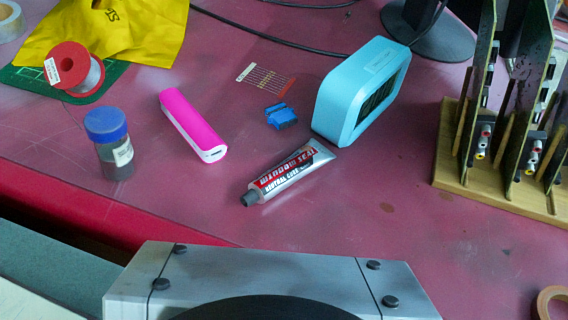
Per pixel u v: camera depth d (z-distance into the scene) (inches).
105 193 15.32
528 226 16.55
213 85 20.08
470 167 16.13
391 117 20.01
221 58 21.58
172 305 5.37
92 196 15.17
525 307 14.19
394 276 6.65
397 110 20.41
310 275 6.42
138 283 5.71
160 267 6.21
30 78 18.81
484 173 17.57
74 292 10.46
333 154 17.37
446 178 17.13
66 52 17.29
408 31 24.58
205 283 5.89
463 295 14.24
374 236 15.43
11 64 19.30
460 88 22.24
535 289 14.69
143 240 14.37
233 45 22.47
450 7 22.50
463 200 17.07
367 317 5.50
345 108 16.05
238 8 25.10
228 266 6.45
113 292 5.43
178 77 20.19
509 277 14.91
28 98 18.11
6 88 18.37
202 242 14.46
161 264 6.30
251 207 15.67
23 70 19.11
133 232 14.45
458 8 21.96
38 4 23.10
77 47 17.28
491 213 16.78
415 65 23.19
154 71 20.29
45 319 9.56
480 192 16.83
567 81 16.29
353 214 15.99
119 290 5.49
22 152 16.12
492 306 14.08
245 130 18.31
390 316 5.53
